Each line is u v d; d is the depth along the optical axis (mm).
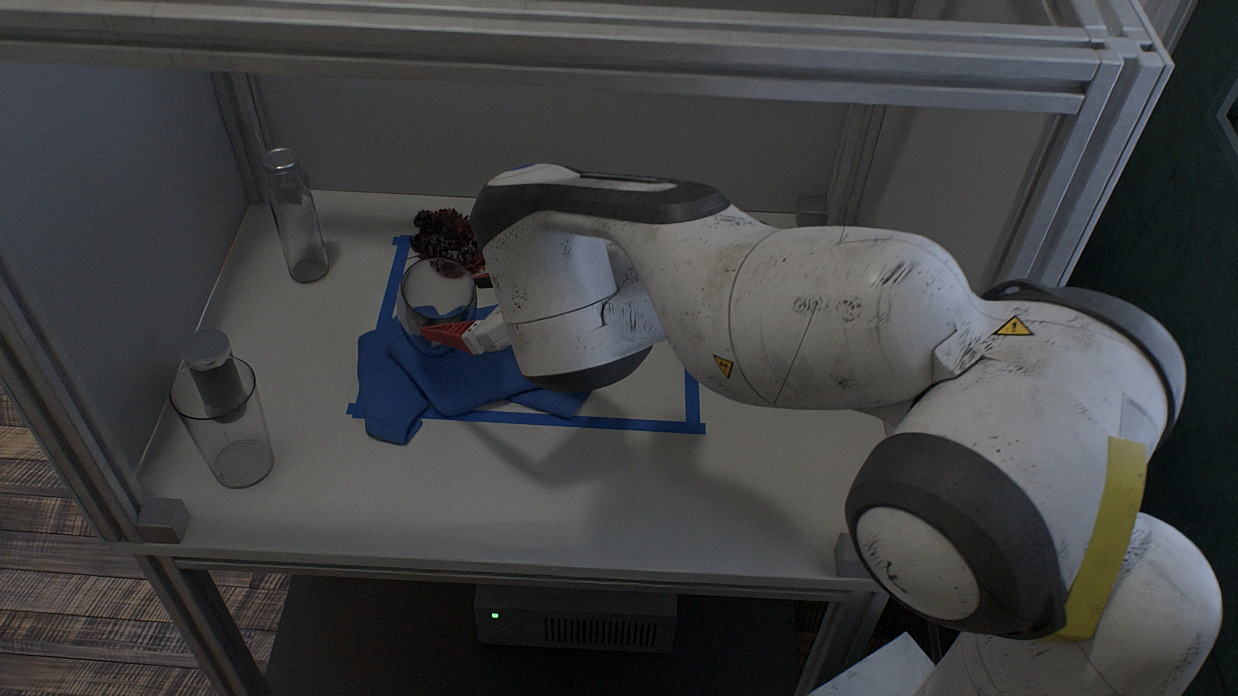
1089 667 534
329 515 1149
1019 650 567
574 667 1655
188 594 1218
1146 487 1212
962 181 1013
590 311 800
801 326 558
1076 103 661
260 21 640
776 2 1268
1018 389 511
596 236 721
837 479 1203
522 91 1377
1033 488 482
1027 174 746
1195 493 1085
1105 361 529
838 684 1147
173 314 1256
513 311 807
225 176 1397
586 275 798
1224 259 1063
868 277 536
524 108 1397
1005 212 894
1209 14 1126
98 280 1072
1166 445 1151
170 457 1193
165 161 1213
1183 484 1110
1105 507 504
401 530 1139
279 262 1413
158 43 662
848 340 539
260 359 1296
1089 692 543
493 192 789
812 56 643
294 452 1204
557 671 1649
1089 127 674
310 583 1738
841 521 1165
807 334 556
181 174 1259
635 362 848
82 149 1027
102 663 1878
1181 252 1149
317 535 1131
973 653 618
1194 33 1155
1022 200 754
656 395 1278
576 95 1379
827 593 1162
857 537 527
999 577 473
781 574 1118
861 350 537
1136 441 520
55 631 1916
